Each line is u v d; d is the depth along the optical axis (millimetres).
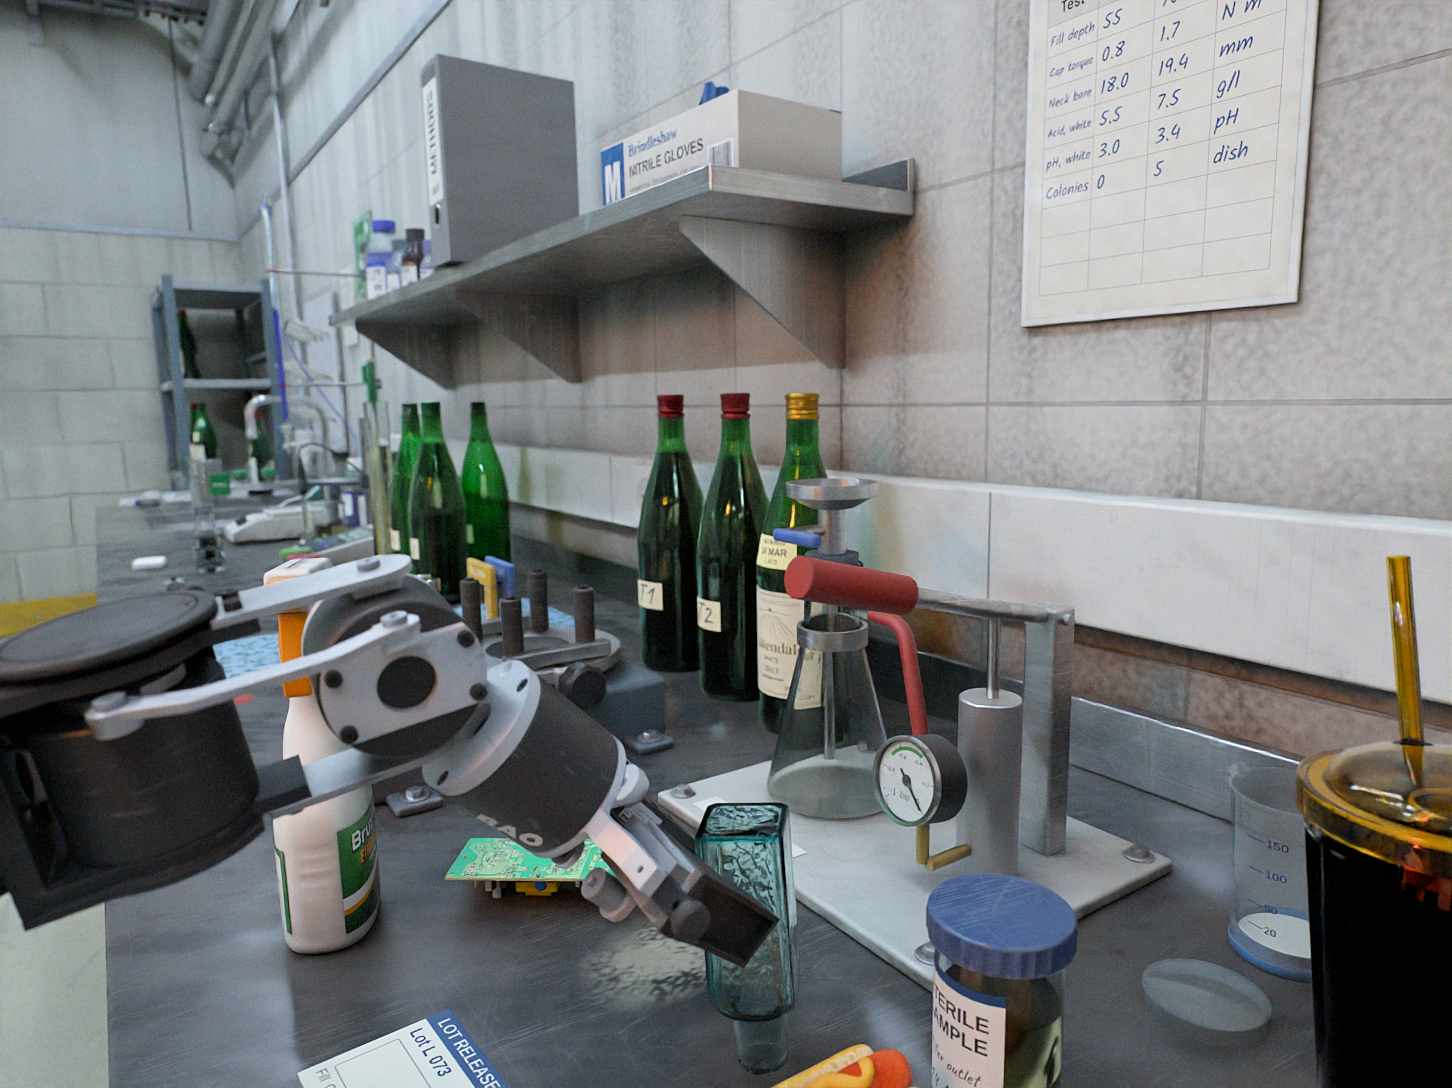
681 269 1228
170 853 286
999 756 564
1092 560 712
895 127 904
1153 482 720
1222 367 667
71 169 4125
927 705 920
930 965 498
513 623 817
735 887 383
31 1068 1745
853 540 938
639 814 441
